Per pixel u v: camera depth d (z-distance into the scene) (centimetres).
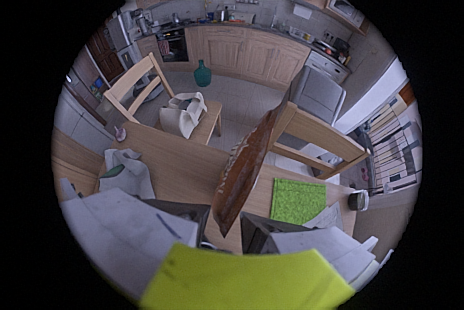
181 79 157.5
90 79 73.2
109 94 26.8
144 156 29.1
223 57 126.7
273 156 115.6
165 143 31.6
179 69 161.8
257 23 99.1
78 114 35.5
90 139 59.7
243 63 129.6
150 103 132.4
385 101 45.7
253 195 28.2
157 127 66.0
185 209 5.2
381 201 31.4
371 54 33.6
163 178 27.5
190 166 29.7
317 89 51.2
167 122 51.8
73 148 19.4
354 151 26.3
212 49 116.7
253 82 161.4
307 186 29.8
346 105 90.4
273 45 94.5
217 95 144.2
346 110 90.5
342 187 30.7
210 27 85.6
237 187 9.2
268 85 158.1
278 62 114.0
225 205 8.7
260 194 28.5
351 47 59.8
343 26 45.9
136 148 29.8
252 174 9.2
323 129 26.1
